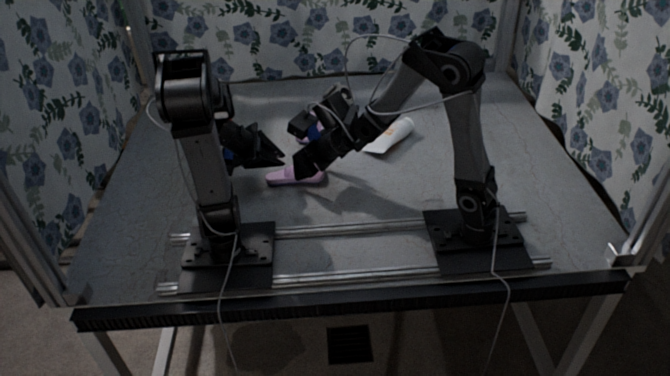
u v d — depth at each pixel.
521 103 1.485
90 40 1.266
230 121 1.070
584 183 1.179
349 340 1.763
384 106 0.935
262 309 0.944
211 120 0.782
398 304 0.958
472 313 1.820
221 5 1.510
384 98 0.925
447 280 0.968
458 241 0.999
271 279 0.956
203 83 0.735
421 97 1.539
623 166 1.076
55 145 1.060
